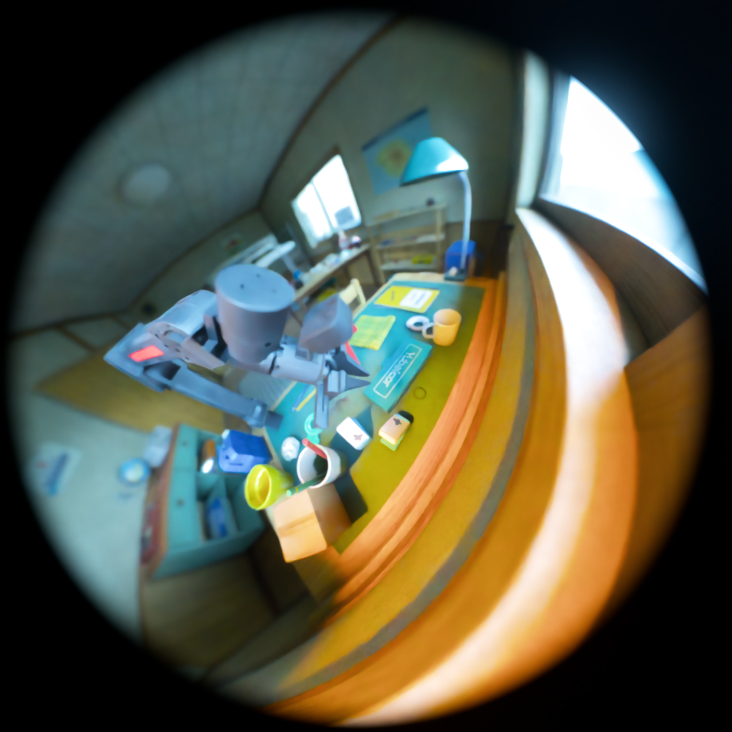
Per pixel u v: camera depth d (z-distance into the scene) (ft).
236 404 0.992
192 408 4.806
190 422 4.181
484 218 2.577
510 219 1.419
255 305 0.260
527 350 0.387
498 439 0.361
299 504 0.634
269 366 0.454
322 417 0.514
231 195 4.026
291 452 1.093
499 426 0.398
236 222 6.557
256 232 7.821
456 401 0.956
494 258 3.215
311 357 0.496
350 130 2.068
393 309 1.883
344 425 0.964
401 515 0.676
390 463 0.893
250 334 0.311
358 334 1.808
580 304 0.178
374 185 3.449
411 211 3.355
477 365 1.031
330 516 0.647
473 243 1.934
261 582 1.620
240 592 1.173
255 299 0.267
